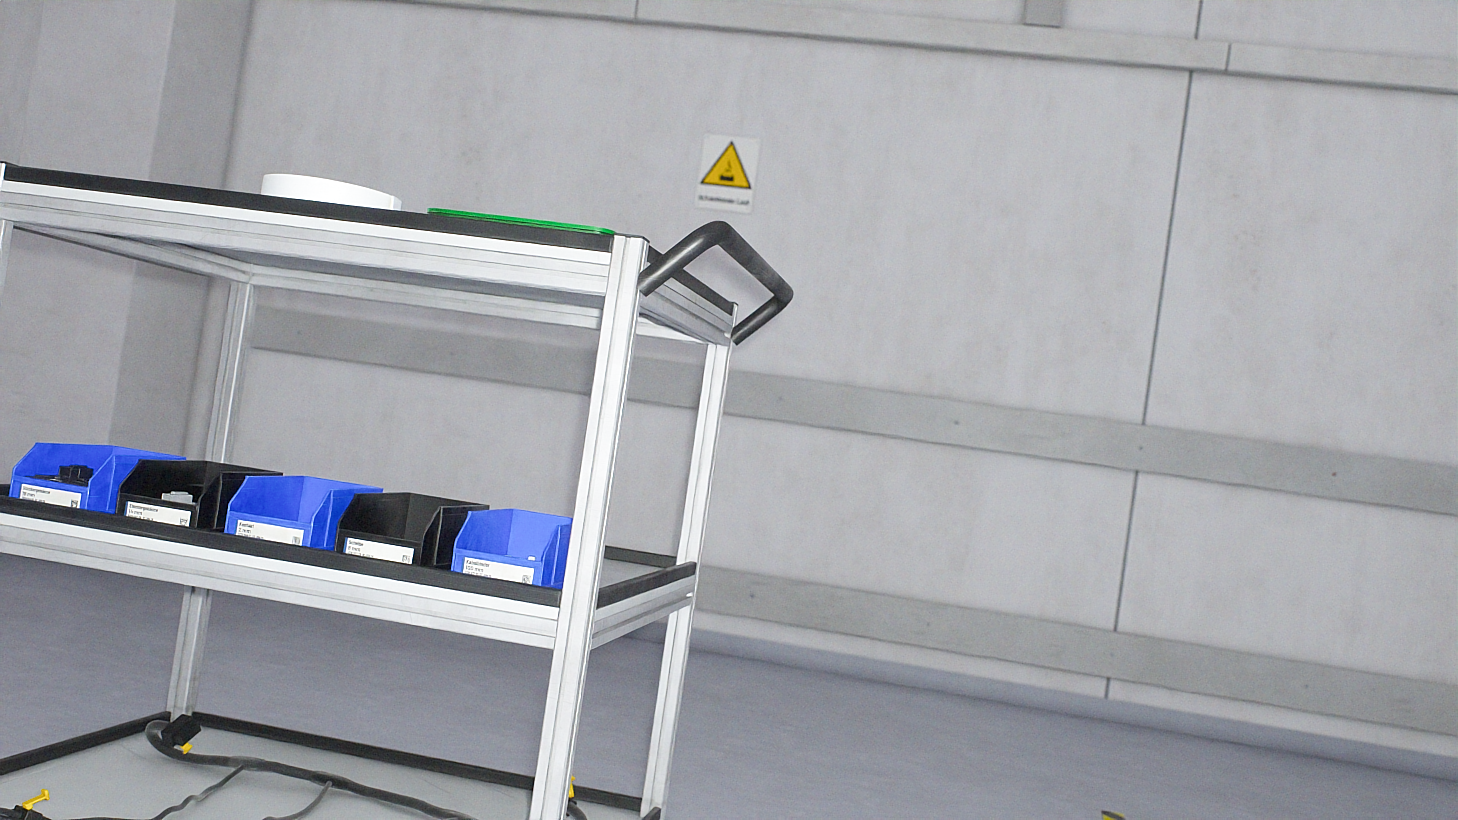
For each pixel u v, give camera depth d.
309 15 4.968
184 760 1.781
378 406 4.847
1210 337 4.357
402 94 4.888
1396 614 4.220
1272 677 4.257
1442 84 4.221
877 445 4.528
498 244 1.365
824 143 4.609
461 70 4.853
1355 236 4.295
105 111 4.591
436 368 4.794
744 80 4.668
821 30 4.575
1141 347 4.394
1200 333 4.363
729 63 4.681
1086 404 4.415
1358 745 4.219
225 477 1.494
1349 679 4.217
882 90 4.582
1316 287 4.308
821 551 4.544
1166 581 4.345
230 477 1.504
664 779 1.836
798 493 4.567
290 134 4.958
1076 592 4.393
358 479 4.847
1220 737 4.291
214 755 1.768
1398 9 4.305
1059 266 4.452
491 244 1.367
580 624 1.332
